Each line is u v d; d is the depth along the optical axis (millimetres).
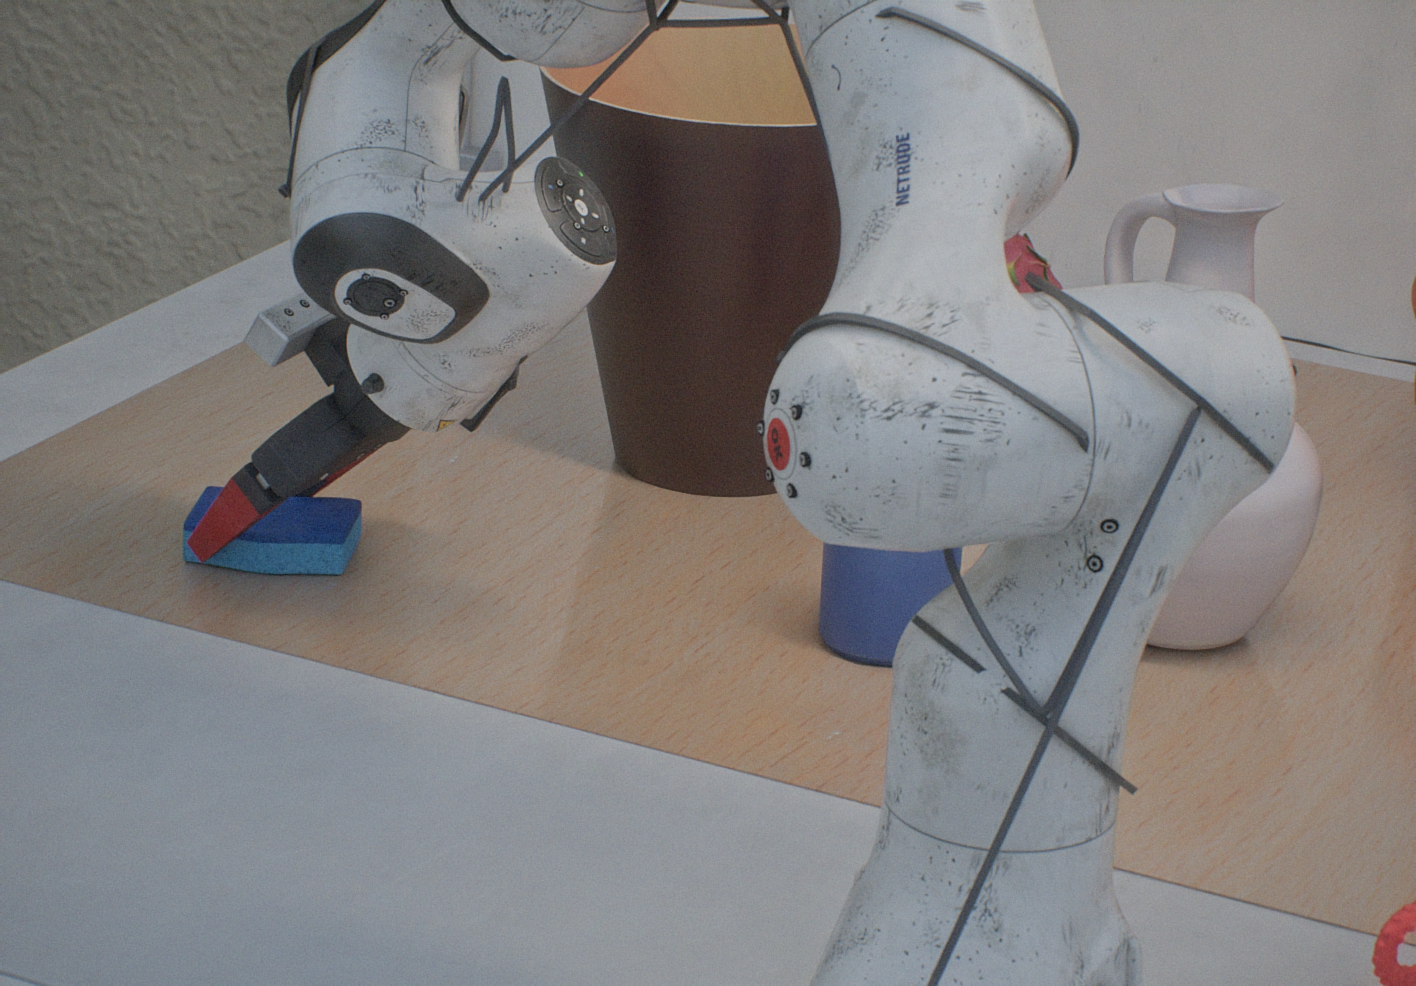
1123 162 3041
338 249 2256
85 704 2302
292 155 2312
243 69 3548
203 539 2473
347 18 3484
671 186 2531
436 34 2287
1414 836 2227
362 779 2229
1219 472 1838
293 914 2076
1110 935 1903
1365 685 2418
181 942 2041
